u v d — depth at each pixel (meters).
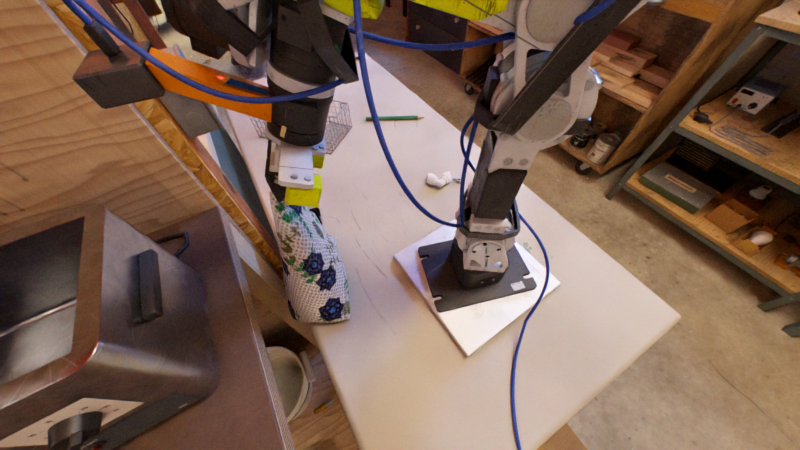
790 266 1.116
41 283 0.287
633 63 1.348
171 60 0.207
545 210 0.595
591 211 1.515
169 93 0.378
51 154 0.333
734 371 1.056
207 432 0.304
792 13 0.869
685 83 1.187
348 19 0.192
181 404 0.294
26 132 0.309
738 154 1.048
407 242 0.557
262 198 0.638
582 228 1.452
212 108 0.417
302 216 0.388
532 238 0.554
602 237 1.417
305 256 0.381
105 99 0.192
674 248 1.369
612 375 0.413
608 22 0.159
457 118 2.045
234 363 0.343
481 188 0.307
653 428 0.962
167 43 2.970
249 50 0.202
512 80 0.208
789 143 1.052
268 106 0.243
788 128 1.095
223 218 0.491
